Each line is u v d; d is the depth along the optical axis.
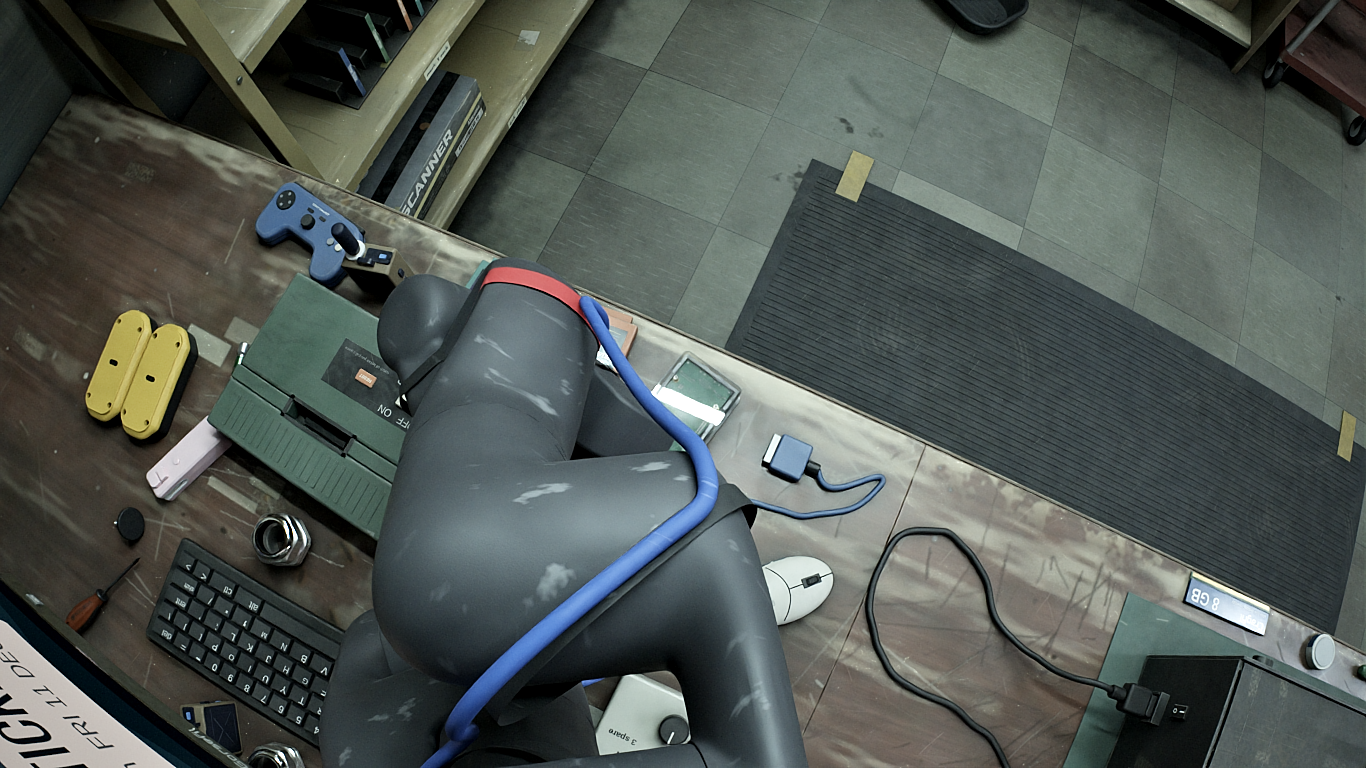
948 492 0.840
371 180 1.510
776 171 1.767
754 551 0.300
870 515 0.835
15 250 0.935
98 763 0.391
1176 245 1.724
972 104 1.814
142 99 1.121
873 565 0.823
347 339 0.823
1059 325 1.671
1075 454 1.601
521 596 0.275
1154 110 1.820
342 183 1.219
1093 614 0.804
